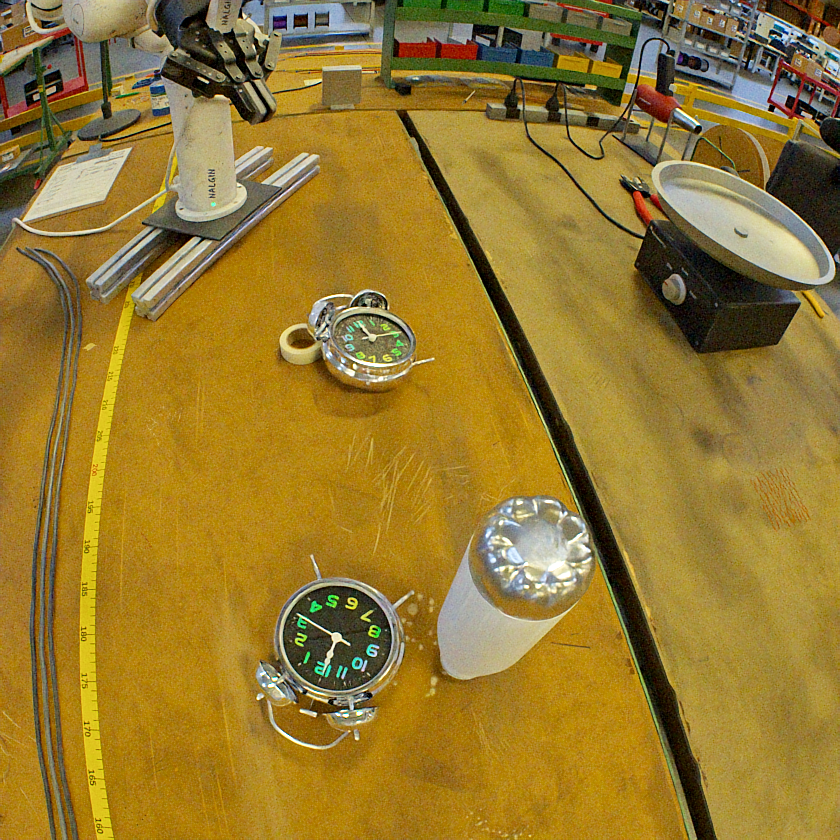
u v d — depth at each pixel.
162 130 1.169
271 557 0.538
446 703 0.466
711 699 0.475
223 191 0.801
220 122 0.709
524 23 1.270
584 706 0.471
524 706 0.469
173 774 0.390
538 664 0.495
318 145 1.105
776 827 0.377
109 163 1.045
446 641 0.376
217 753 0.411
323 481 0.598
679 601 0.543
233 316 0.743
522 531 0.292
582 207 1.027
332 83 1.220
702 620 0.530
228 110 0.715
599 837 0.388
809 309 0.935
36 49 2.085
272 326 0.736
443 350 0.735
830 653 0.502
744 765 0.427
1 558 0.483
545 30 1.295
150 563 0.515
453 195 1.003
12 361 0.660
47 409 0.615
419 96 1.361
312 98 1.310
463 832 0.391
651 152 1.287
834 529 0.613
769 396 0.755
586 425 0.680
